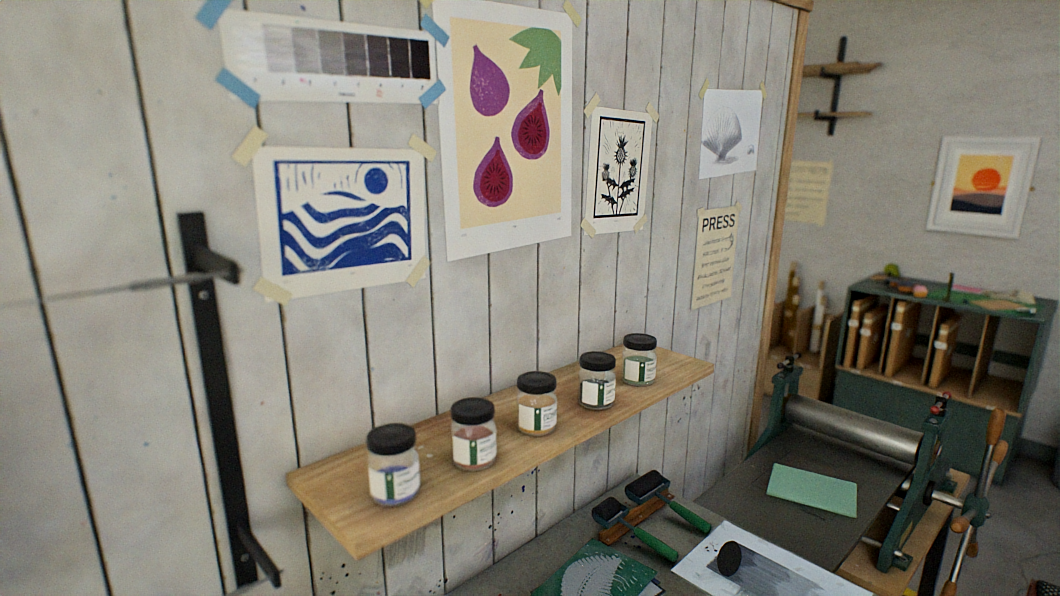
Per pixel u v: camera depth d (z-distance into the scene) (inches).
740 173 61.97
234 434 30.30
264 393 31.20
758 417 78.08
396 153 33.70
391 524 28.65
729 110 57.86
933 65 127.92
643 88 48.00
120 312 25.96
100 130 24.20
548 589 41.98
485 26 36.16
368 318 34.63
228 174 27.86
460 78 35.66
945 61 126.27
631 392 43.22
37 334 24.11
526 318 43.91
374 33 31.38
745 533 49.70
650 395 42.73
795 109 67.37
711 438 69.99
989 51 120.69
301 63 29.11
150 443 27.86
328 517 29.19
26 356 24.01
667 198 53.55
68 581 26.66
